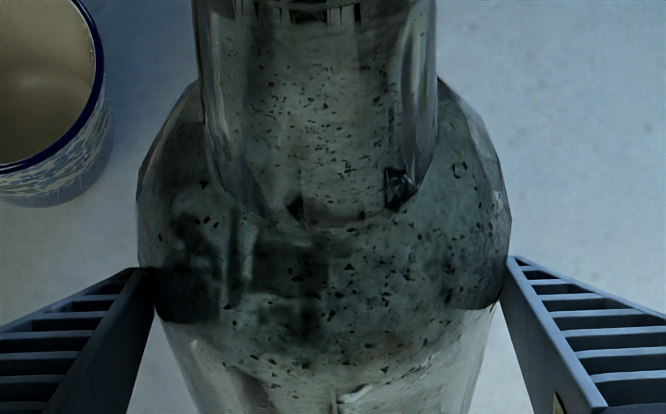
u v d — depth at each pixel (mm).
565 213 543
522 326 197
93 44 402
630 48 565
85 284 479
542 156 544
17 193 427
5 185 408
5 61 461
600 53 560
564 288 204
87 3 495
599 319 185
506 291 215
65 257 478
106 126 441
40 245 475
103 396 162
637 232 552
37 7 423
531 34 552
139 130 494
